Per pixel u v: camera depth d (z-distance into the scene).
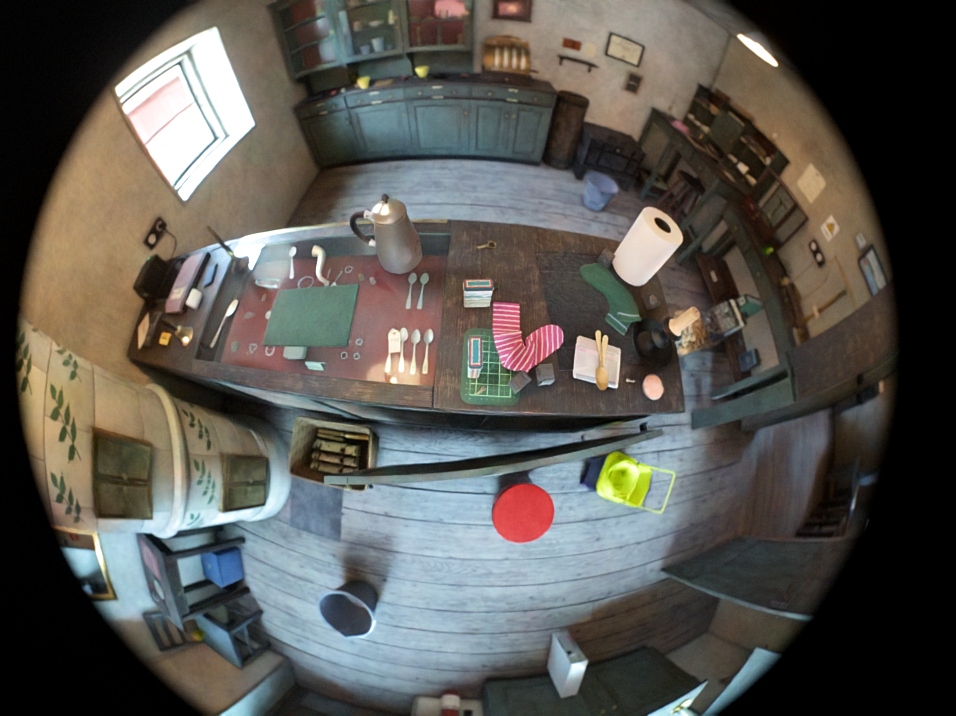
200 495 0.651
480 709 0.633
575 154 2.096
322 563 1.147
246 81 0.839
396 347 0.634
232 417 1.128
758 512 1.049
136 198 0.500
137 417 0.445
